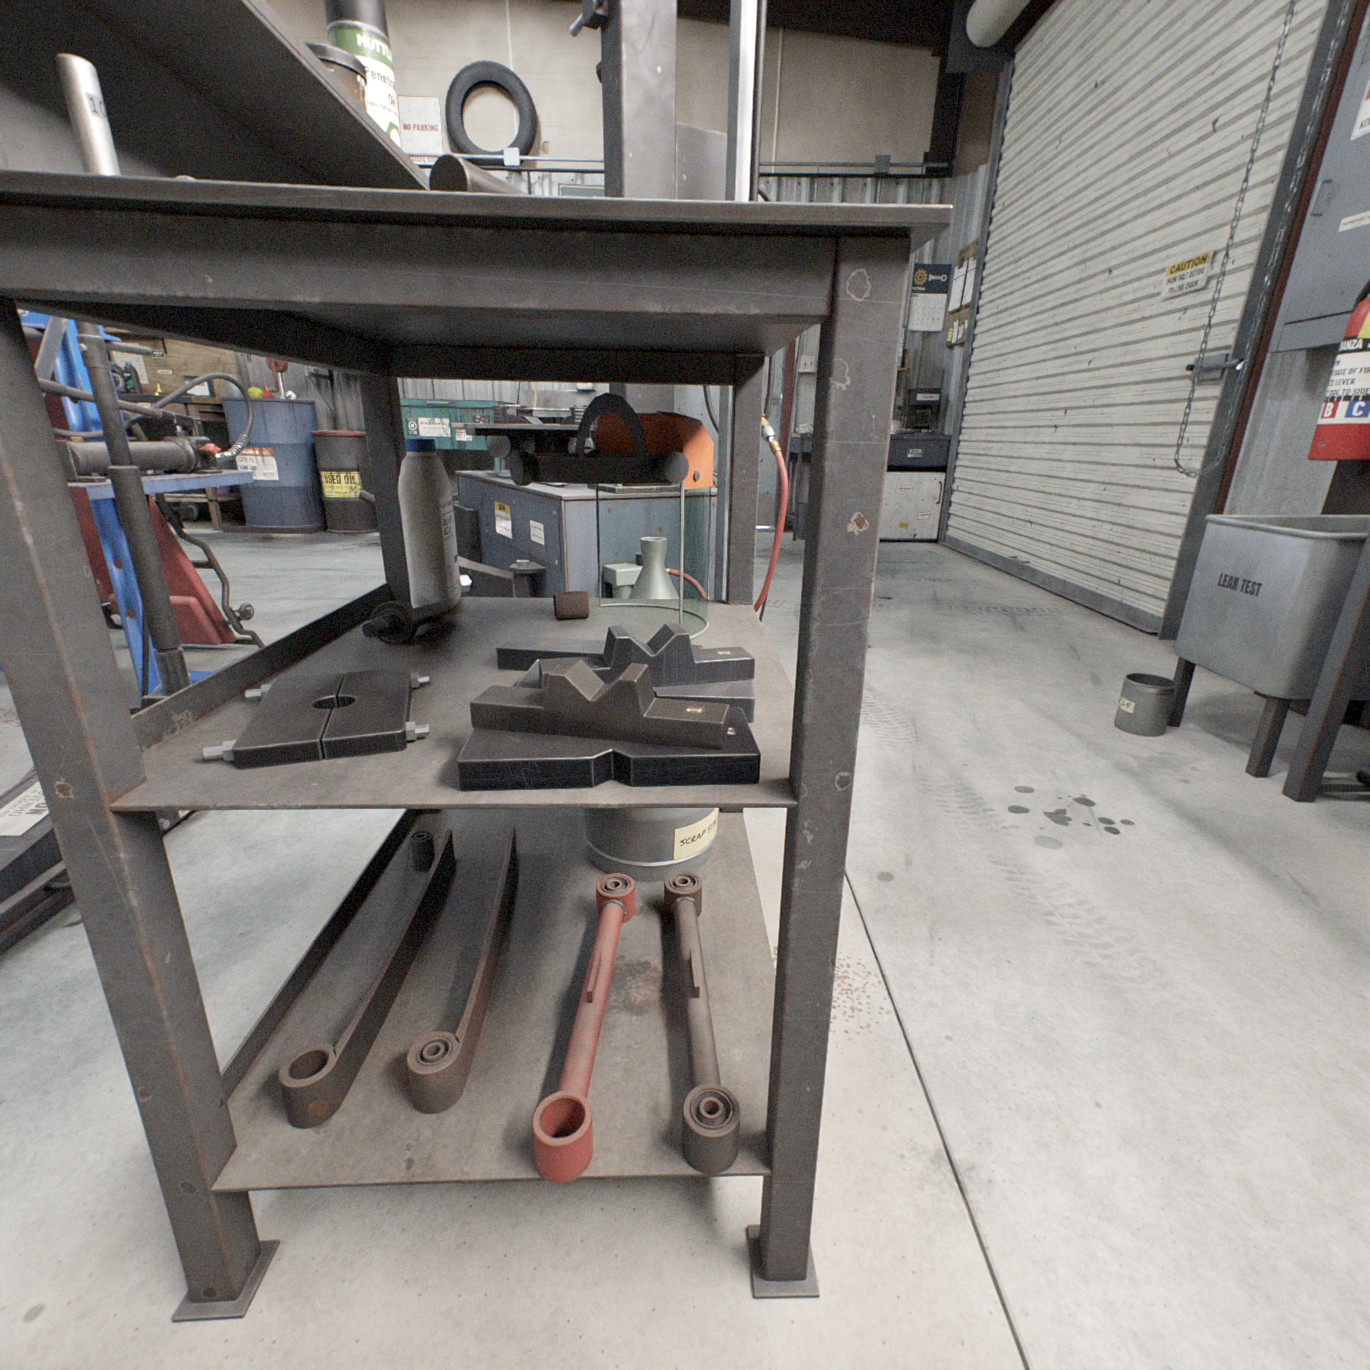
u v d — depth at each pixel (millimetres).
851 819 1455
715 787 523
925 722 1954
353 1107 675
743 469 1014
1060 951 1096
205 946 1082
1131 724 1897
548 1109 633
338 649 832
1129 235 3101
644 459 806
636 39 1438
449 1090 668
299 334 744
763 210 371
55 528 446
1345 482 1950
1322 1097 872
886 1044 923
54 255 387
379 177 861
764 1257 661
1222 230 2593
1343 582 1506
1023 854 1346
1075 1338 637
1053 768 1697
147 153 597
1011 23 4055
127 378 5273
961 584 3777
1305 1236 723
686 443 807
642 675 538
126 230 384
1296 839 1419
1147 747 1822
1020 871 1294
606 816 989
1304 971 1072
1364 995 1031
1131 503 3034
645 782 520
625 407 821
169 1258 687
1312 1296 675
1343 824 1479
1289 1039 952
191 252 387
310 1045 679
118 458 1328
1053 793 1578
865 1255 692
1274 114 2376
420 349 957
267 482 5050
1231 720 2006
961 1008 984
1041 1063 902
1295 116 2248
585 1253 689
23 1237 706
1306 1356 633
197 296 394
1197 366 2419
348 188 363
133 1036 551
